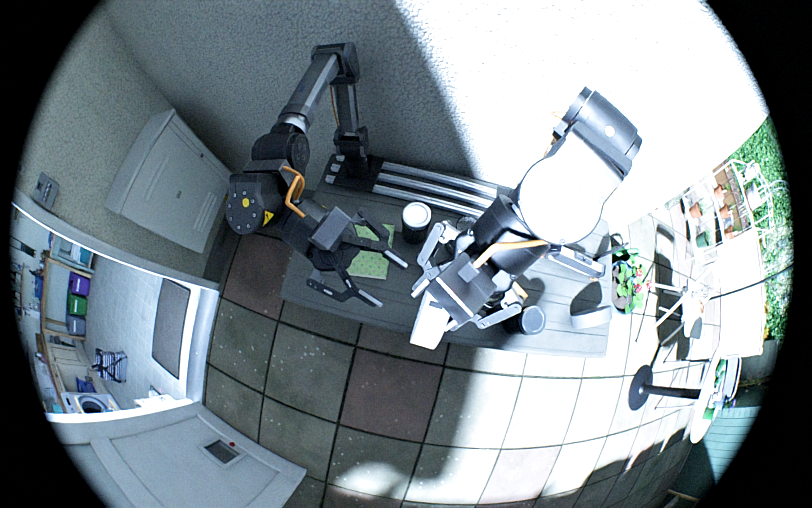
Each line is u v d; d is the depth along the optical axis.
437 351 1.151
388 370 1.123
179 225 0.701
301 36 0.396
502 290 0.244
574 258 0.617
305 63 0.481
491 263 0.230
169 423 0.623
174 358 1.076
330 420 1.038
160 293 1.214
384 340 1.169
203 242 0.861
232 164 1.088
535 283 0.682
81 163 0.237
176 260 0.882
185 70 0.438
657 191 0.506
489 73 0.429
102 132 0.296
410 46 0.409
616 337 1.119
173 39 0.295
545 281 0.683
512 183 0.801
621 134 0.124
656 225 1.356
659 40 0.131
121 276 1.241
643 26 0.133
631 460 0.765
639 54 0.198
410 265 0.706
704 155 0.256
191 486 0.359
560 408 1.017
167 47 0.313
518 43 0.331
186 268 0.961
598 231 0.733
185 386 1.028
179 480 0.341
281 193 0.303
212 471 0.536
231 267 1.279
